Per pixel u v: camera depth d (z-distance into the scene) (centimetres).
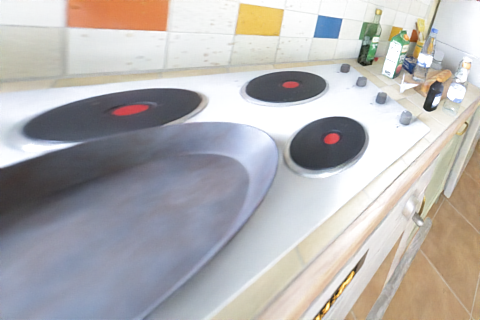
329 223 24.3
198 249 17.8
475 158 165.0
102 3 32.0
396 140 42.2
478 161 162.5
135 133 22.8
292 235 21.7
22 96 26.3
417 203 38.0
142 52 37.1
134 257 16.3
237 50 49.1
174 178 22.3
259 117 36.0
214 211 20.7
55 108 25.6
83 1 30.6
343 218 25.3
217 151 26.5
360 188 29.4
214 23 43.9
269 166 24.8
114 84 32.7
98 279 14.8
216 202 21.5
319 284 20.0
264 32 52.6
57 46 30.2
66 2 29.7
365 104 51.7
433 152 43.4
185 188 21.7
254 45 51.8
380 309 29.0
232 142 27.3
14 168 17.0
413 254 36.9
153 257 16.6
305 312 19.8
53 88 28.8
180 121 29.9
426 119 55.4
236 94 39.8
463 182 135.6
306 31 62.2
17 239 15.3
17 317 12.6
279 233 21.5
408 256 36.2
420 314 70.2
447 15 122.2
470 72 111.2
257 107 38.2
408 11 105.4
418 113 57.1
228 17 45.5
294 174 28.2
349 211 26.3
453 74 112.2
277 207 23.7
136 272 15.6
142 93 32.1
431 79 74.7
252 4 48.5
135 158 22.4
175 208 19.9
